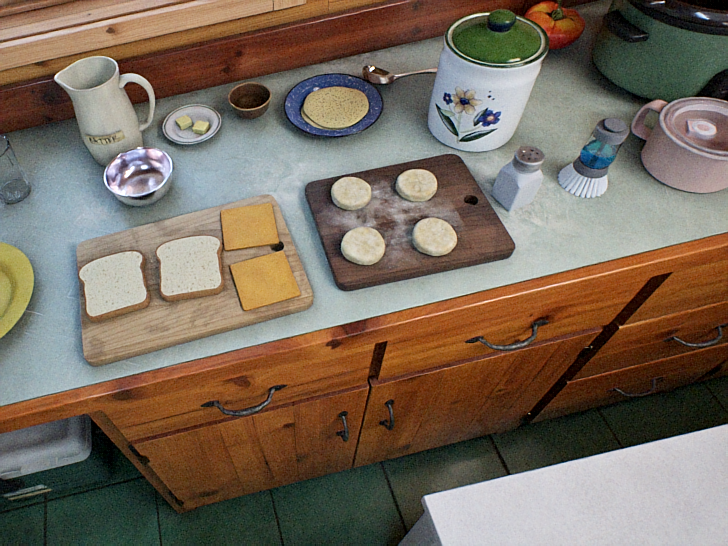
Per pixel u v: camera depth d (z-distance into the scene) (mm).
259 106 1011
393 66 1105
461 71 836
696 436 799
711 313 1022
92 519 1482
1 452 1293
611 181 862
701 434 800
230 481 1248
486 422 1299
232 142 1021
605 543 732
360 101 1022
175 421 904
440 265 782
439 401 1103
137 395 764
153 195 907
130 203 916
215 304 786
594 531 742
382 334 770
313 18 1067
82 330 786
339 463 1318
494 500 779
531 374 1088
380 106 1005
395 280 789
